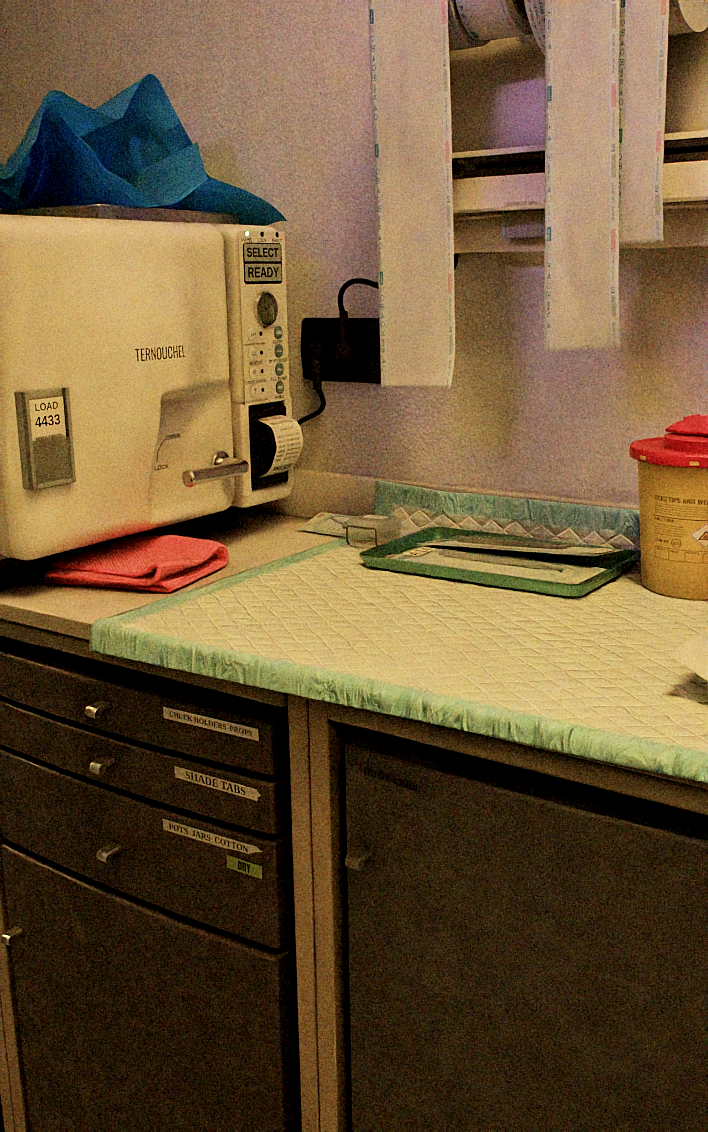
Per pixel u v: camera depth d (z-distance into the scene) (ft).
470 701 2.948
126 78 5.406
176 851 3.737
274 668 3.266
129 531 4.264
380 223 4.063
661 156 3.391
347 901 3.493
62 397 3.866
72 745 3.931
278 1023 3.654
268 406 4.871
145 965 3.941
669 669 3.171
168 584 4.051
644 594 3.918
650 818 2.755
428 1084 3.315
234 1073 3.811
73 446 3.920
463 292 4.621
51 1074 4.472
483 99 4.211
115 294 3.940
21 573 4.373
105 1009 4.138
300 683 3.208
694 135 3.644
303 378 5.188
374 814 3.221
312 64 4.797
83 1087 4.343
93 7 5.428
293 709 3.339
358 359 4.915
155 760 3.695
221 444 4.657
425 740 3.057
